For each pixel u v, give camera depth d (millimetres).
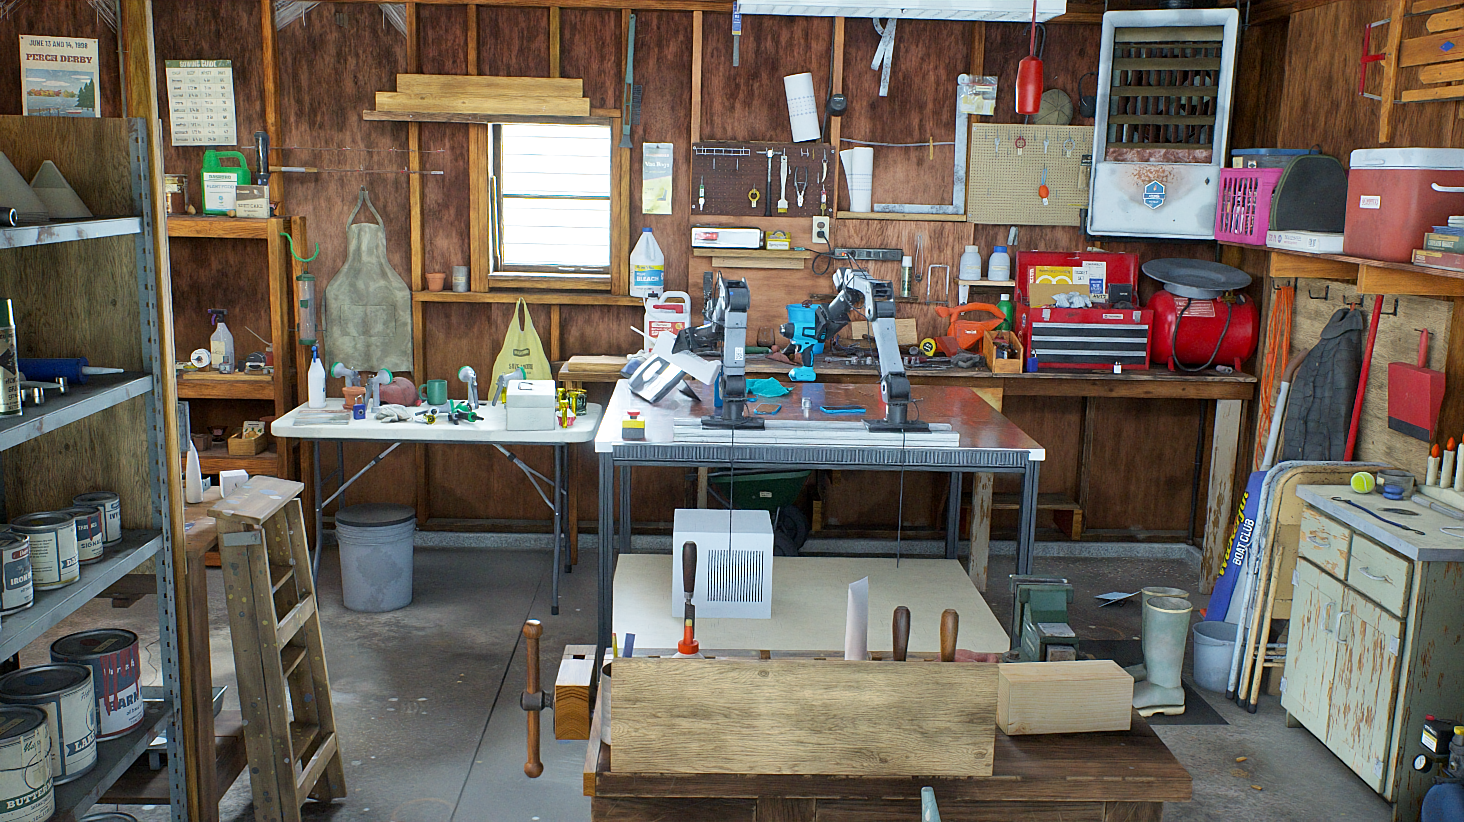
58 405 2357
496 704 4171
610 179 5612
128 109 5498
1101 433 5981
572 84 5446
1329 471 4012
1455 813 3132
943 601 4570
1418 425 4038
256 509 3052
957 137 5667
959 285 5732
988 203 5670
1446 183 3682
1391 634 3472
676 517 4460
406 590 5060
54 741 2477
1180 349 5383
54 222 2346
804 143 5619
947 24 5611
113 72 5552
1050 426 5968
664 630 4215
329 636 4727
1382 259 3832
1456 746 3142
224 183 5349
